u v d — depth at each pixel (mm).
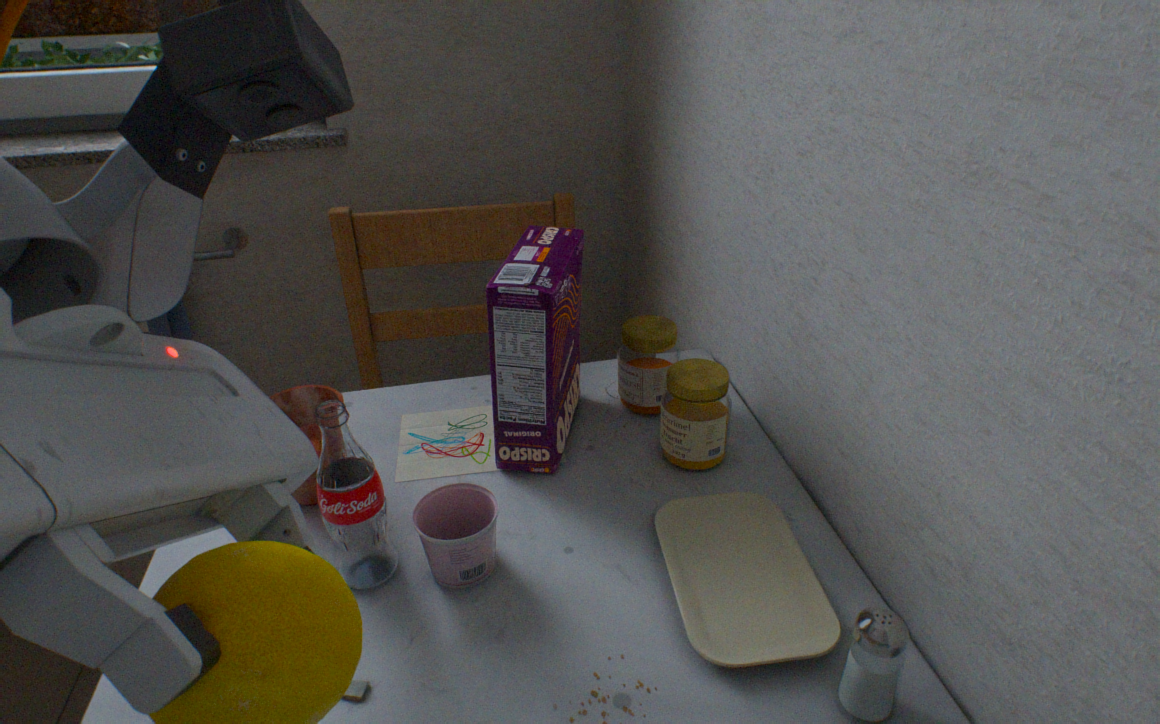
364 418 868
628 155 1318
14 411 184
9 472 166
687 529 683
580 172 1320
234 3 221
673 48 1002
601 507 722
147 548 235
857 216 597
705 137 921
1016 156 424
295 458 302
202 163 241
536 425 738
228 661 197
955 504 517
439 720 529
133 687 180
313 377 1405
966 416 494
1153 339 353
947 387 510
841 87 598
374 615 613
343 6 1124
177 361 281
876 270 580
